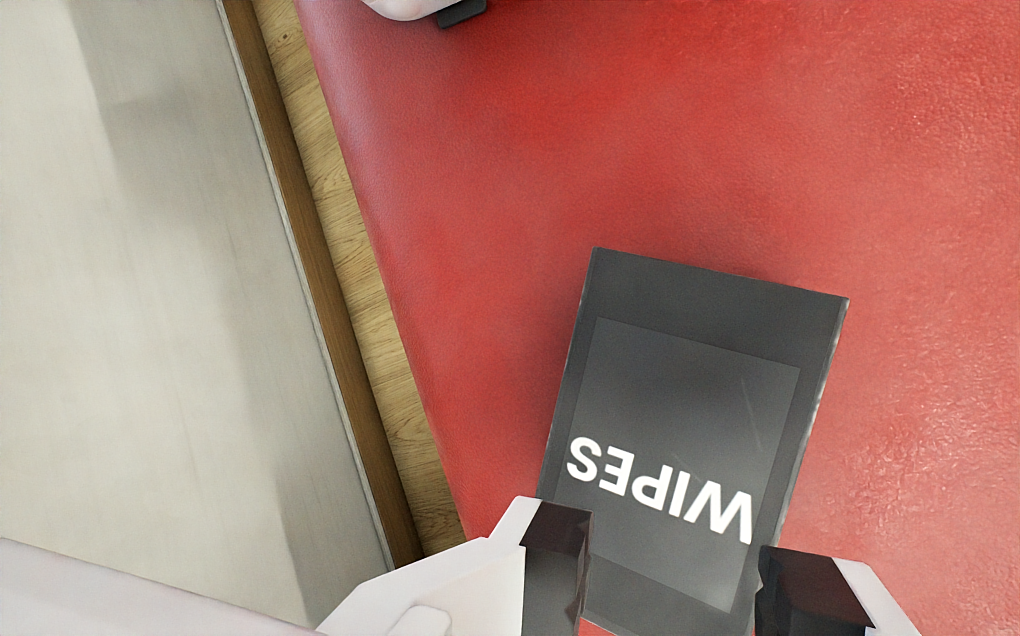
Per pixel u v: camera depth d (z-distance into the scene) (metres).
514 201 0.202
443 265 0.217
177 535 0.602
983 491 0.148
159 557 0.578
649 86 0.181
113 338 0.617
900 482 0.155
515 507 0.079
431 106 0.217
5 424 0.503
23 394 0.523
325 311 0.974
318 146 1.062
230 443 0.705
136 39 0.815
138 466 0.591
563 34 0.193
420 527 0.981
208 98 0.909
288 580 0.710
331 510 0.823
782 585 0.063
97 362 0.592
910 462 0.154
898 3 0.155
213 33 0.986
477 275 0.209
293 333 0.890
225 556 0.643
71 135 0.664
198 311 0.734
